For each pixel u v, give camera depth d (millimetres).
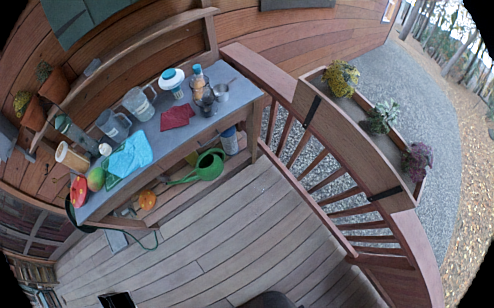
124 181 549
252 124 919
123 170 547
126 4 258
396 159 388
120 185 541
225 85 688
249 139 1127
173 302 927
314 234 1201
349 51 2004
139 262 1086
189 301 948
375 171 405
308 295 948
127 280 974
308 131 787
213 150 1020
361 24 1515
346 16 1214
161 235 1224
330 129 507
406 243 352
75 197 449
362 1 1069
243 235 1233
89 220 513
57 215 667
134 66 612
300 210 1304
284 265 1101
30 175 338
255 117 867
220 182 1440
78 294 665
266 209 1323
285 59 1324
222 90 723
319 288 967
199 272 1086
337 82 415
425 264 261
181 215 1311
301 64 1540
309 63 1616
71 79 385
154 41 568
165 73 596
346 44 1759
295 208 1314
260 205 1340
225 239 1220
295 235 1212
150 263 1093
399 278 496
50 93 261
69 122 385
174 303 923
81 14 165
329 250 1122
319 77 547
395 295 543
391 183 358
